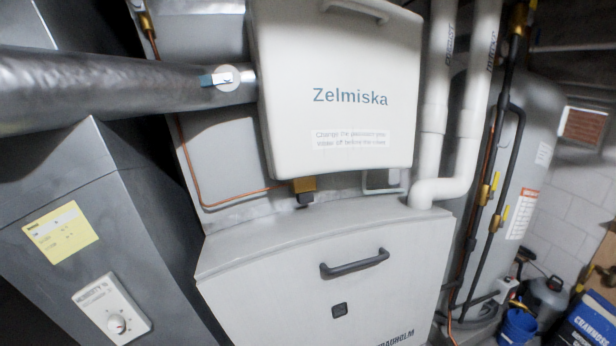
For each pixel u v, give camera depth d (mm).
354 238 348
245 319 335
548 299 1165
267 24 102
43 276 105
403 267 460
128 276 202
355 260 382
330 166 318
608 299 1046
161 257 224
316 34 134
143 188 175
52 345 235
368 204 447
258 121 263
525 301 1349
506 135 512
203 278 258
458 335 1222
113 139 99
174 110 138
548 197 1126
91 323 188
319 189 440
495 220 615
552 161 955
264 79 161
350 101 240
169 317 287
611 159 645
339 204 449
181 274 289
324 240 322
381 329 576
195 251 389
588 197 890
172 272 255
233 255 284
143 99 93
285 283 336
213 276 260
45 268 104
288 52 142
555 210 1132
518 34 169
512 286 986
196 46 112
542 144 506
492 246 873
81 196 101
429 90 302
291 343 435
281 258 302
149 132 176
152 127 184
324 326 456
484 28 168
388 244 395
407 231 394
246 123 254
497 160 594
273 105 196
